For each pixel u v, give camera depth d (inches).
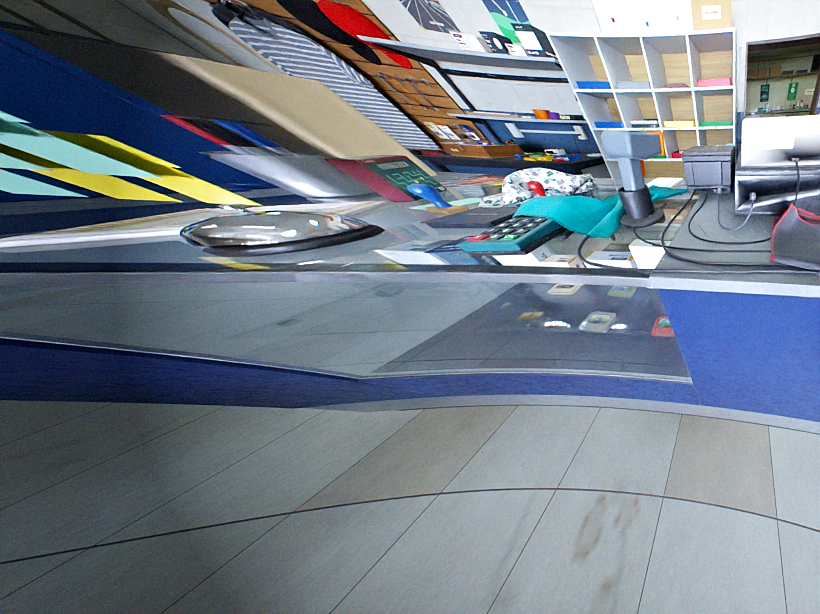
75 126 19.58
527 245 11.49
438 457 31.53
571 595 22.75
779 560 23.08
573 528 25.27
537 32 55.64
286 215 13.17
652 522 24.92
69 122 19.51
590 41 52.32
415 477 30.44
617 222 15.26
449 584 24.41
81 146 13.93
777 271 9.88
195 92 23.22
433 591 24.35
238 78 22.70
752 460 28.07
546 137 78.53
